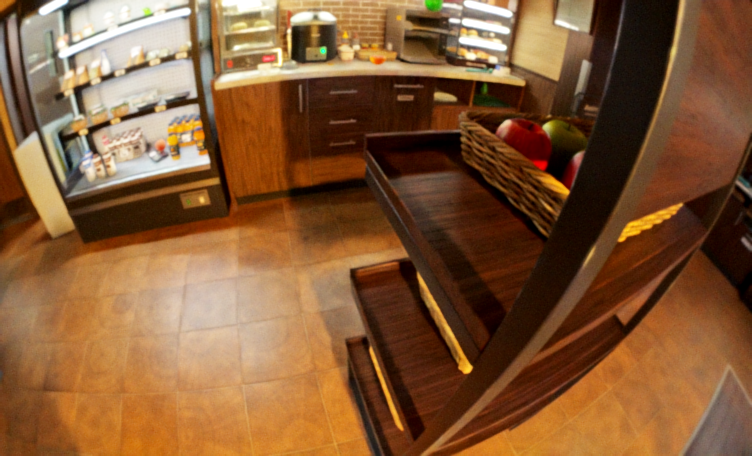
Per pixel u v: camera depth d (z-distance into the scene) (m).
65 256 1.470
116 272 1.456
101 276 1.409
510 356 0.168
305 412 1.049
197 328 1.278
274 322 1.367
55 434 0.613
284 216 1.992
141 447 0.769
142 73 1.579
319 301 1.488
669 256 0.265
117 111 1.378
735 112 0.122
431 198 0.314
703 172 0.148
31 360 0.823
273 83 1.581
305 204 2.109
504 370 0.175
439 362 0.504
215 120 1.580
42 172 1.289
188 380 1.065
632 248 0.272
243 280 1.545
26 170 1.172
